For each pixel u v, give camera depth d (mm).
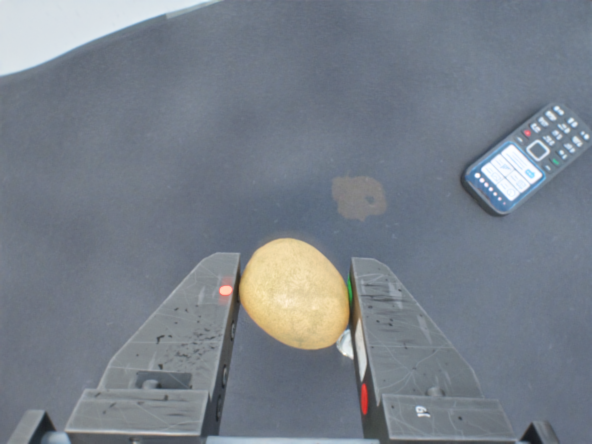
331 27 444
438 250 379
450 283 371
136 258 379
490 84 424
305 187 396
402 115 415
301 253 165
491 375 350
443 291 369
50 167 403
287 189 396
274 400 346
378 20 446
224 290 155
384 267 173
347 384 349
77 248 382
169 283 373
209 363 128
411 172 399
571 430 338
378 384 125
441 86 424
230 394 348
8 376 353
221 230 385
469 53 434
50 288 372
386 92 423
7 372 353
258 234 384
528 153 382
